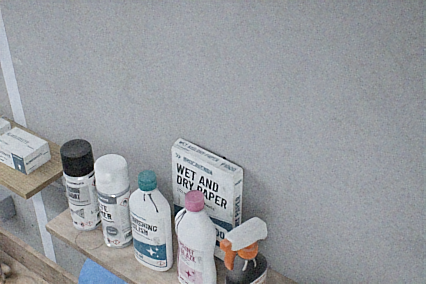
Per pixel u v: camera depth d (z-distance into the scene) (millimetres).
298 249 1149
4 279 1919
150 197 1119
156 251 1183
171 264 1219
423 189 911
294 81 963
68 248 1763
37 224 1816
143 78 1189
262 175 1112
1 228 1982
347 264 1087
